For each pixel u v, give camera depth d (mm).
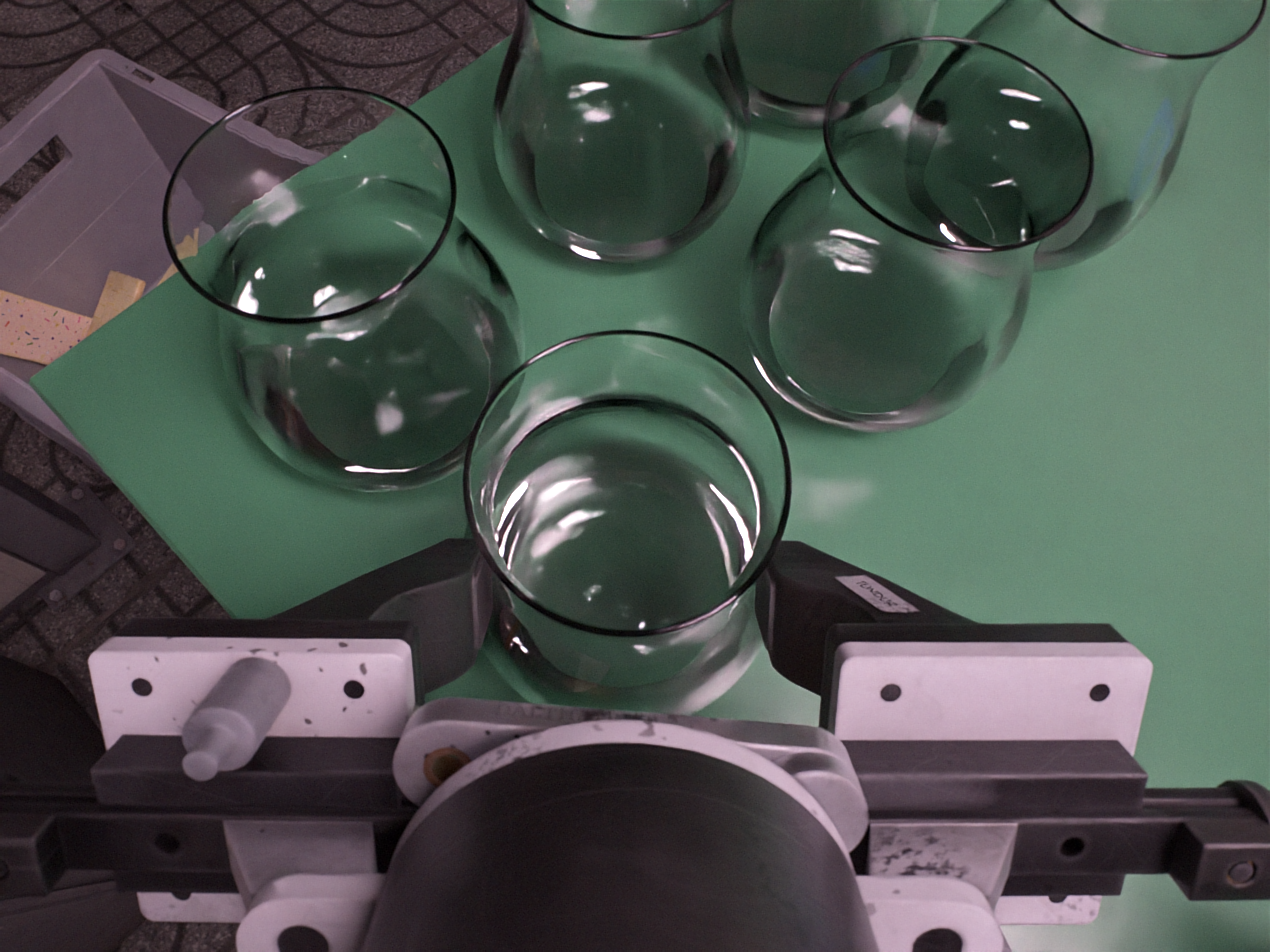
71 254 864
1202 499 289
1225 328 314
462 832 86
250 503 279
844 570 177
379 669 120
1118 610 275
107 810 116
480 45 1436
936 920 101
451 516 279
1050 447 295
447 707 105
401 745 103
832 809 101
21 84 1380
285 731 123
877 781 117
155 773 116
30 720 867
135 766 116
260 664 118
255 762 118
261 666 118
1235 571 281
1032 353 308
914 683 121
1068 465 293
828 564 181
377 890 101
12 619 1072
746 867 79
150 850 117
